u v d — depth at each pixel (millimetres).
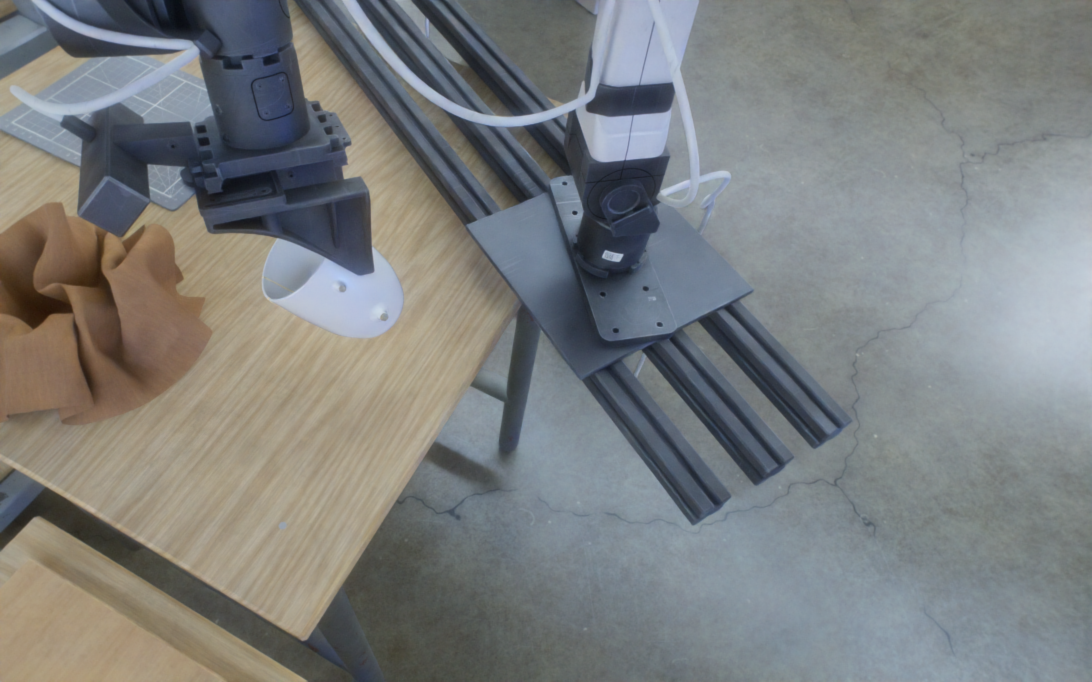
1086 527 1456
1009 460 1526
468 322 661
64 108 378
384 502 561
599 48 446
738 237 1833
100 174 390
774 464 566
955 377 1635
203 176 423
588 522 1395
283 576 526
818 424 590
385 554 1338
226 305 655
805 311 1714
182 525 542
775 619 1316
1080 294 1790
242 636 1246
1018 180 2009
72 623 490
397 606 1288
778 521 1420
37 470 559
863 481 1478
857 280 1777
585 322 623
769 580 1354
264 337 638
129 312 578
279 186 438
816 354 1647
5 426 578
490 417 1507
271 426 591
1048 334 1718
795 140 2053
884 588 1359
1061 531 1447
